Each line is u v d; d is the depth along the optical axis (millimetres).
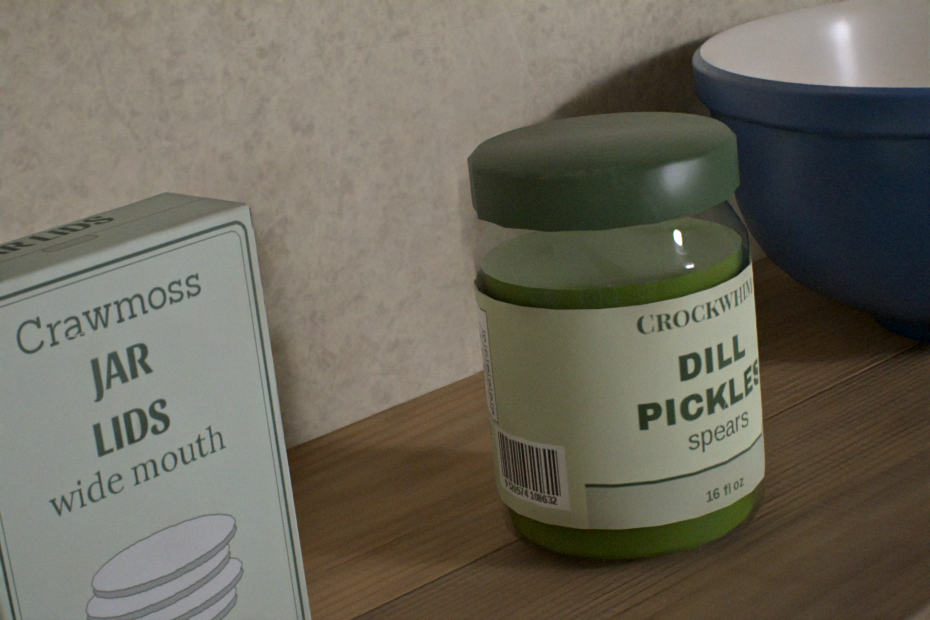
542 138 547
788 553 536
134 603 458
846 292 664
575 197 506
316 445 663
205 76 623
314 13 648
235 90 632
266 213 648
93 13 592
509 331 528
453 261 707
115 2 596
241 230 466
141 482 455
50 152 589
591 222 506
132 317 447
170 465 460
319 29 651
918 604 496
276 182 648
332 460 647
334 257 670
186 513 465
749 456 540
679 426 522
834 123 619
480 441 649
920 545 530
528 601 527
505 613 521
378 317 687
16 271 429
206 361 464
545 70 723
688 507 529
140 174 612
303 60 648
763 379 674
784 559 533
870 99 609
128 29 601
